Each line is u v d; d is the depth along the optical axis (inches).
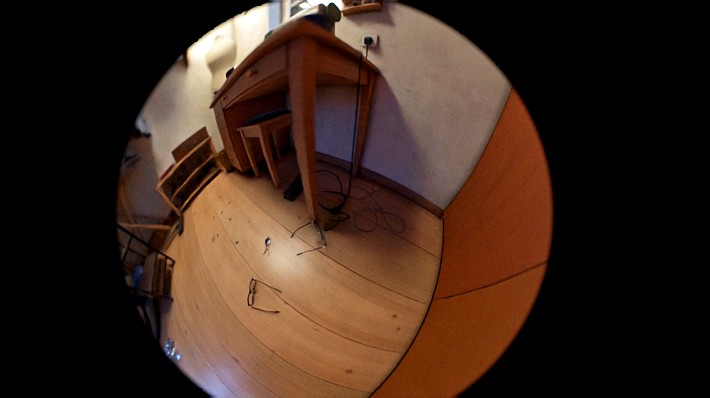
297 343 11.30
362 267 20.12
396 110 16.84
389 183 30.73
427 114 13.39
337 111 23.70
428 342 6.26
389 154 25.61
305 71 5.17
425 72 6.38
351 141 28.63
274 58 3.63
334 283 18.42
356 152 27.91
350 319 14.69
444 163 17.97
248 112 19.45
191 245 17.66
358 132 23.62
